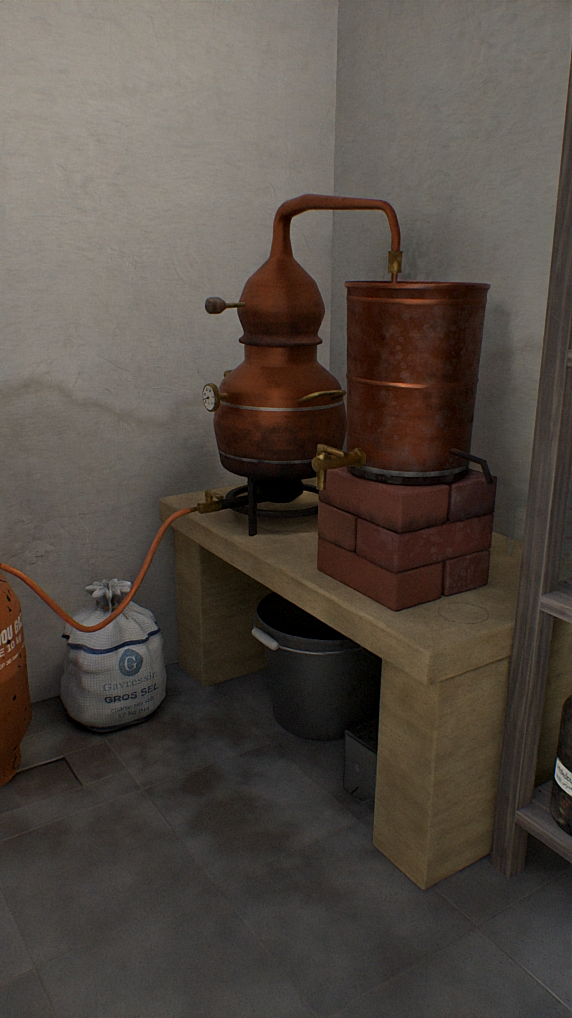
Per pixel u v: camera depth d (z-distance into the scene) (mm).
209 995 1114
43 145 1561
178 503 1845
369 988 1129
